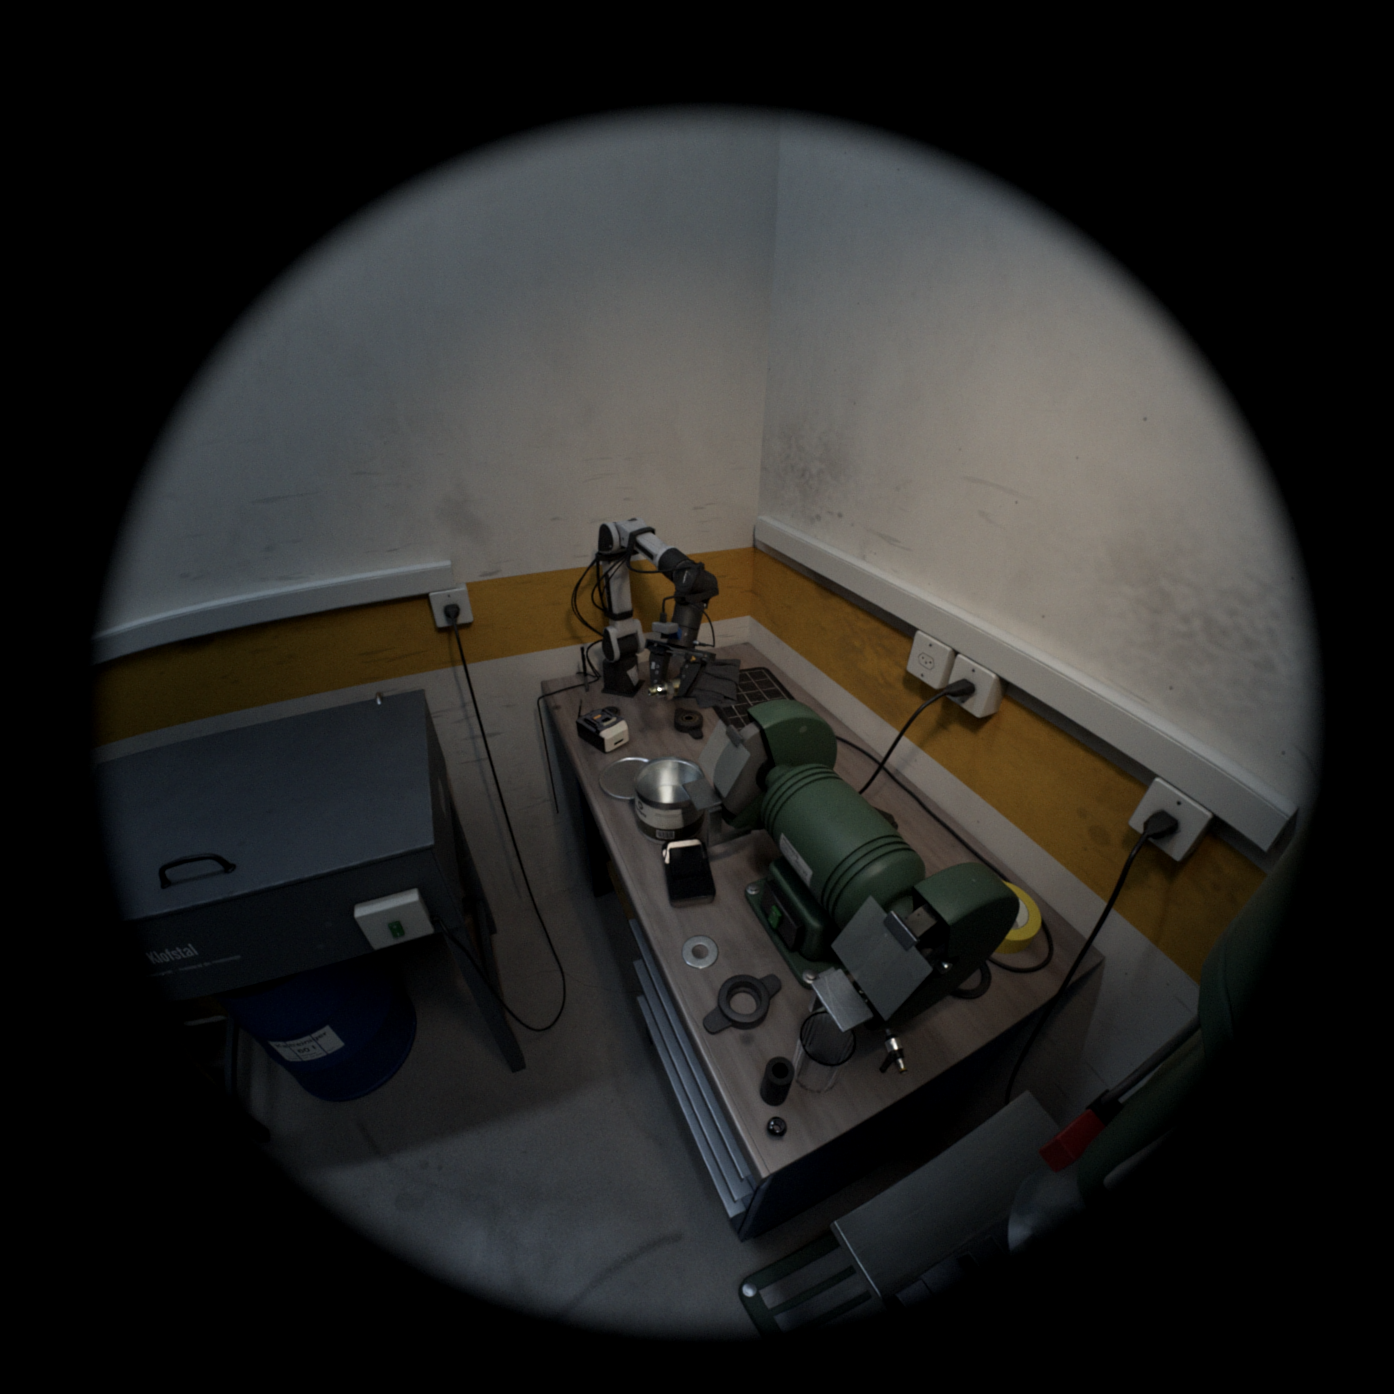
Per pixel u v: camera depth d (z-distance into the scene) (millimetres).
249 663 1113
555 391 1108
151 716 1057
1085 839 798
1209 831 621
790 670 1497
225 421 865
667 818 935
